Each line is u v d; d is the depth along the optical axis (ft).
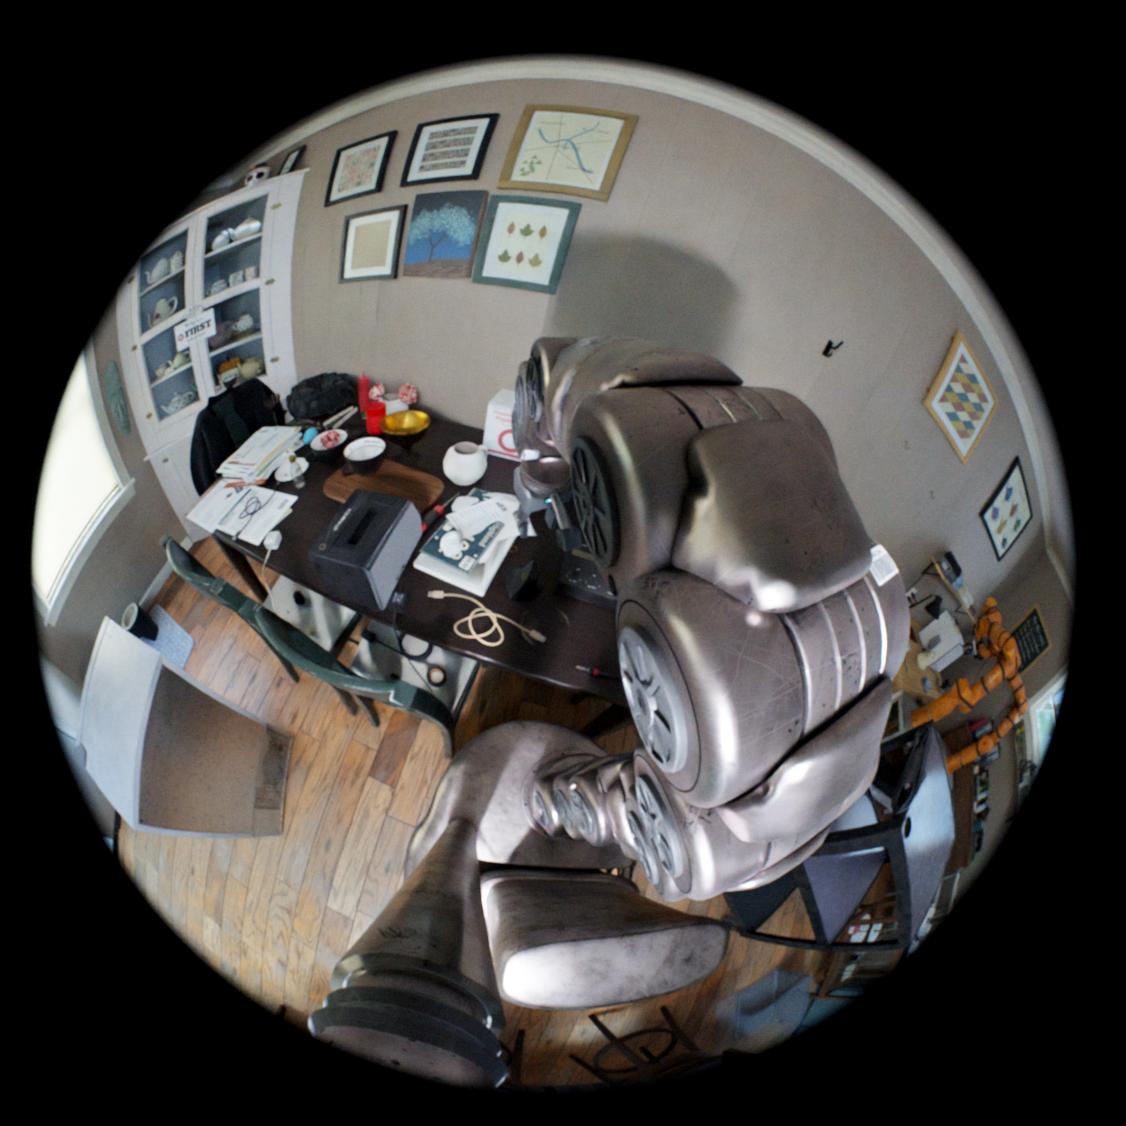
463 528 2.842
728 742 0.188
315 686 3.808
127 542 2.222
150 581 3.031
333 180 1.087
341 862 2.421
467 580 2.571
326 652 2.241
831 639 0.202
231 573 4.284
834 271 1.400
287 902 1.618
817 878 1.555
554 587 2.779
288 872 1.966
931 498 2.610
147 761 0.666
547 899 0.919
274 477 2.783
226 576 4.208
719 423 0.266
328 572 1.932
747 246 1.670
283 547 2.319
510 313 2.916
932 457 2.215
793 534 0.204
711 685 0.199
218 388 2.860
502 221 1.987
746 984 1.447
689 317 2.534
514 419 1.017
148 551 2.880
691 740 0.226
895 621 0.207
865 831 1.212
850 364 2.129
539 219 1.947
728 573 0.228
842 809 0.238
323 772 3.126
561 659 2.388
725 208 1.396
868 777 0.238
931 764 1.263
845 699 0.199
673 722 0.236
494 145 1.133
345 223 1.754
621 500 0.290
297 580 2.208
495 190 1.677
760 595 0.212
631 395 0.286
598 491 0.337
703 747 0.205
